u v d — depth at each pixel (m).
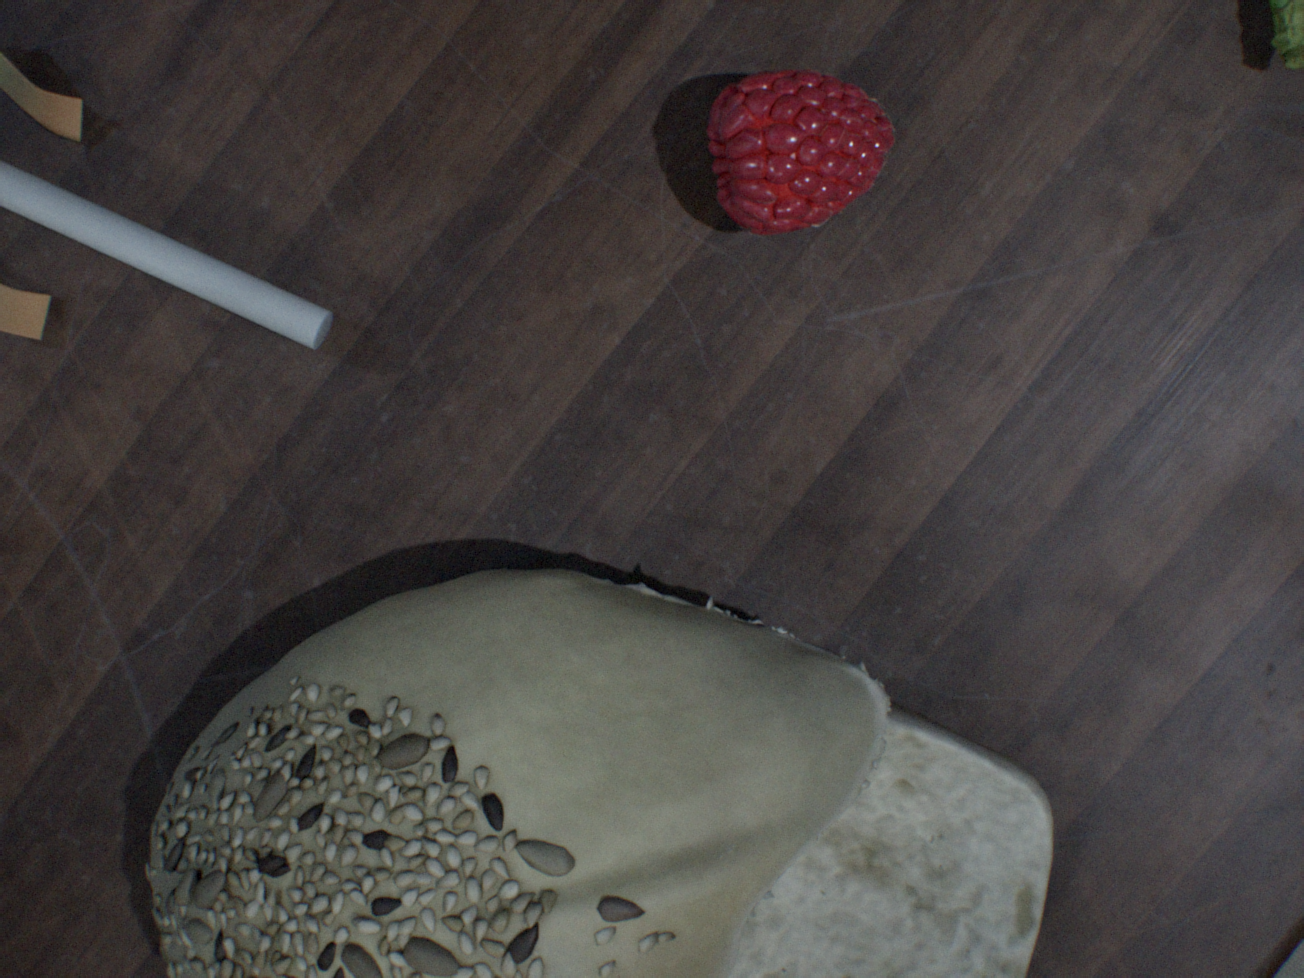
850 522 0.239
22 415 0.245
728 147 0.218
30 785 0.248
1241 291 0.234
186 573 0.245
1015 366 0.237
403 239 0.240
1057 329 0.236
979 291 0.236
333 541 0.243
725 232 0.237
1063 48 0.233
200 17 0.240
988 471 0.238
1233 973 0.240
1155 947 0.241
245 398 0.243
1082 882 0.241
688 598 0.241
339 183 0.240
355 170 0.240
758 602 0.241
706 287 0.238
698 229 0.238
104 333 0.243
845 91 0.222
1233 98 0.233
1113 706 0.239
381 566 0.243
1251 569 0.237
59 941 0.249
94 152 0.242
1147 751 0.239
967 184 0.235
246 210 0.241
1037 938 0.241
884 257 0.237
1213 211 0.234
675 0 0.236
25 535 0.246
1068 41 0.233
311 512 0.243
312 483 0.243
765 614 0.241
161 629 0.245
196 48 0.240
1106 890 0.240
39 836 0.248
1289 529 0.236
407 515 0.242
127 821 0.248
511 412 0.241
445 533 0.242
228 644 0.245
